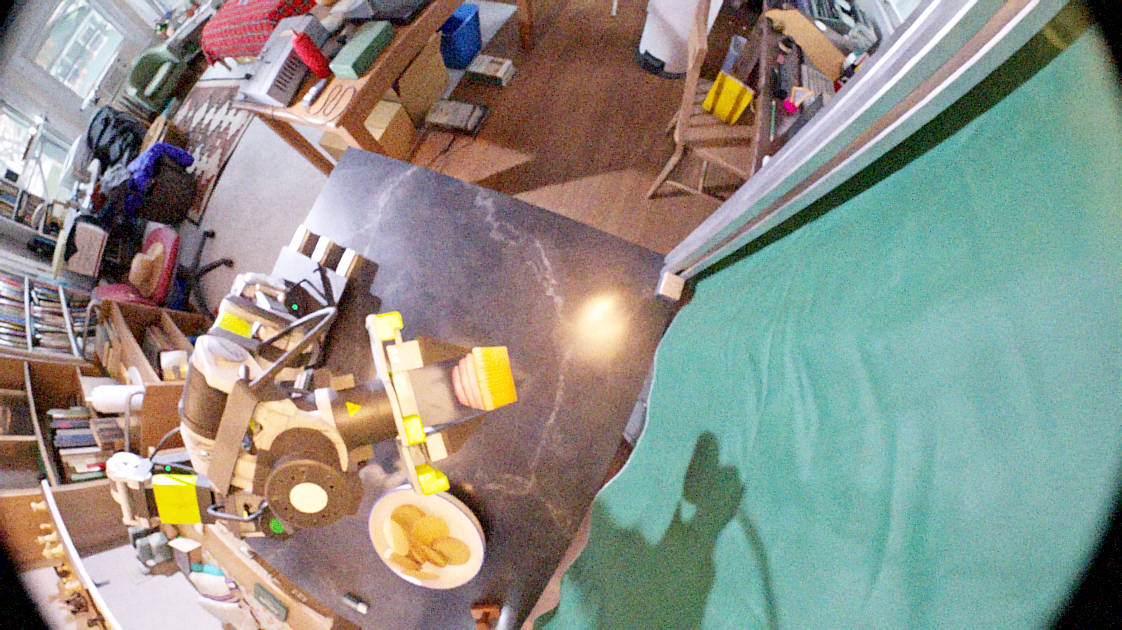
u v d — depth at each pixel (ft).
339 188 2.124
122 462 0.613
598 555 1.334
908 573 0.191
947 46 0.200
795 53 2.828
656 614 0.655
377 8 2.576
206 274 4.916
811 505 0.483
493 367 0.998
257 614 1.387
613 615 0.873
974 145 0.266
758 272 1.147
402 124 4.708
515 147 5.229
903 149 0.482
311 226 2.075
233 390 0.479
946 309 0.298
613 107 5.371
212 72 6.258
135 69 4.100
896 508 0.281
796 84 2.721
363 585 1.596
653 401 1.758
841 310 0.579
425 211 2.074
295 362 1.120
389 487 1.756
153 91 4.874
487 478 1.775
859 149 0.538
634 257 2.003
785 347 0.753
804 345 0.676
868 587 0.244
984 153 0.239
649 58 5.308
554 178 5.116
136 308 2.602
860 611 0.222
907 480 0.285
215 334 0.652
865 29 2.482
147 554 1.070
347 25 2.713
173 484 0.758
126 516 0.464
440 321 1.945
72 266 2.067
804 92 2.372
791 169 0.728
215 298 4.817
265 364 1.020
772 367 0.795
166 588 1.019
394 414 0.809
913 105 0.353
